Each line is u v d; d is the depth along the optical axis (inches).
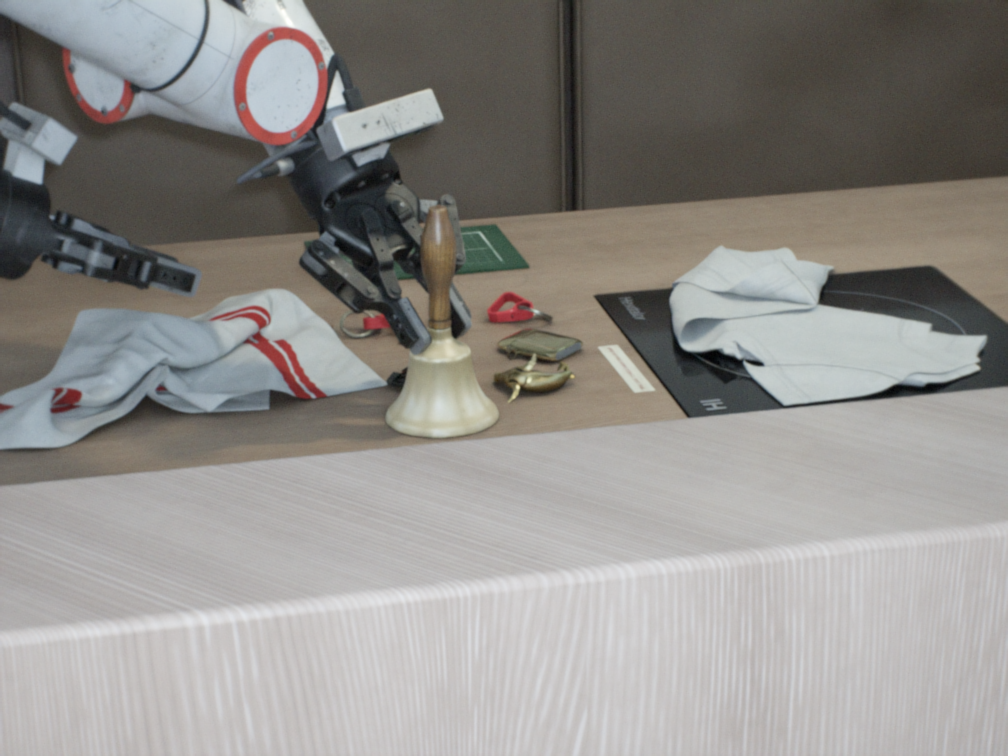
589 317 71.79
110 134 97.37
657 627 25.42
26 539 26.16
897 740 26.61
